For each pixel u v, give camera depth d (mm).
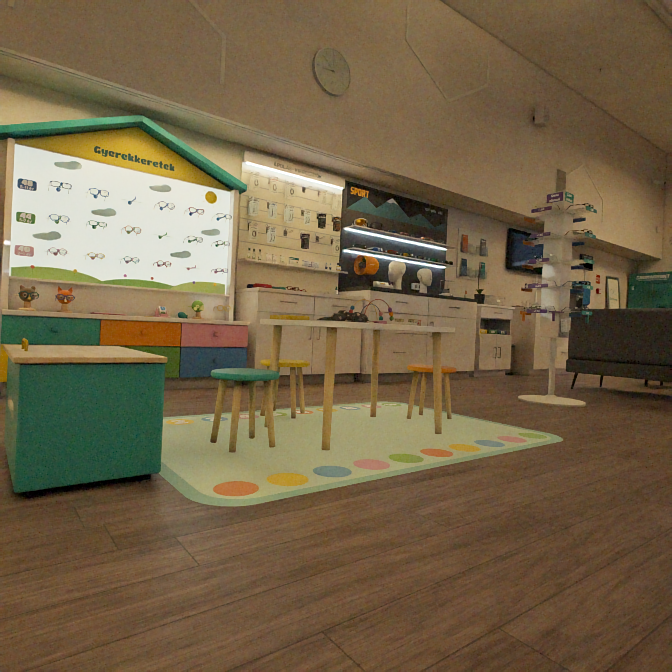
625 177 7774
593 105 7065
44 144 3228
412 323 2171
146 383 1438
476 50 5396
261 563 979
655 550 1123
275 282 4350
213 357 3591
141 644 718
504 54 5714
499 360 5805
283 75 3912
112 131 3479
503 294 6512
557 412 3185
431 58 4958
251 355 3853
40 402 1275
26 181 3162
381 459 1813
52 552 986
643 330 4194
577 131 6804
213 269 3868
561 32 5446
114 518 1169
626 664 721
